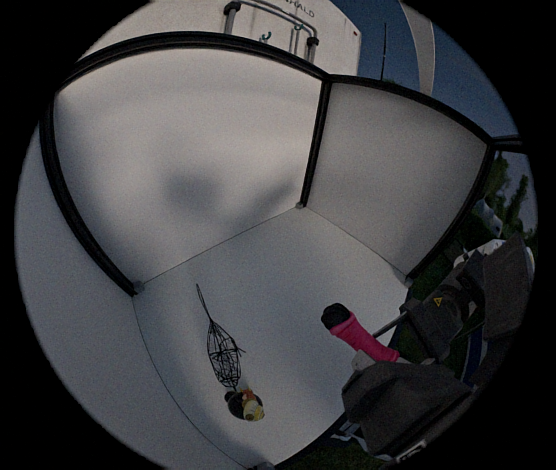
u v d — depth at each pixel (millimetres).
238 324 348
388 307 398
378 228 540
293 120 444
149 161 241
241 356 287
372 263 541
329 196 662
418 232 411
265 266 497
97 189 171
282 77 308
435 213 338
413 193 382
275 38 391
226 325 342
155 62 108
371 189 502
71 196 118
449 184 265
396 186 422
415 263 450
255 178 494
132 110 148
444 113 170
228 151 370
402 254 489
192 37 98
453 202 271
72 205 123
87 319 97
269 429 146
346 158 522
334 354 300
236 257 511
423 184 342
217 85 234
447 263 1741
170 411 113
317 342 327
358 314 386
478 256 68
